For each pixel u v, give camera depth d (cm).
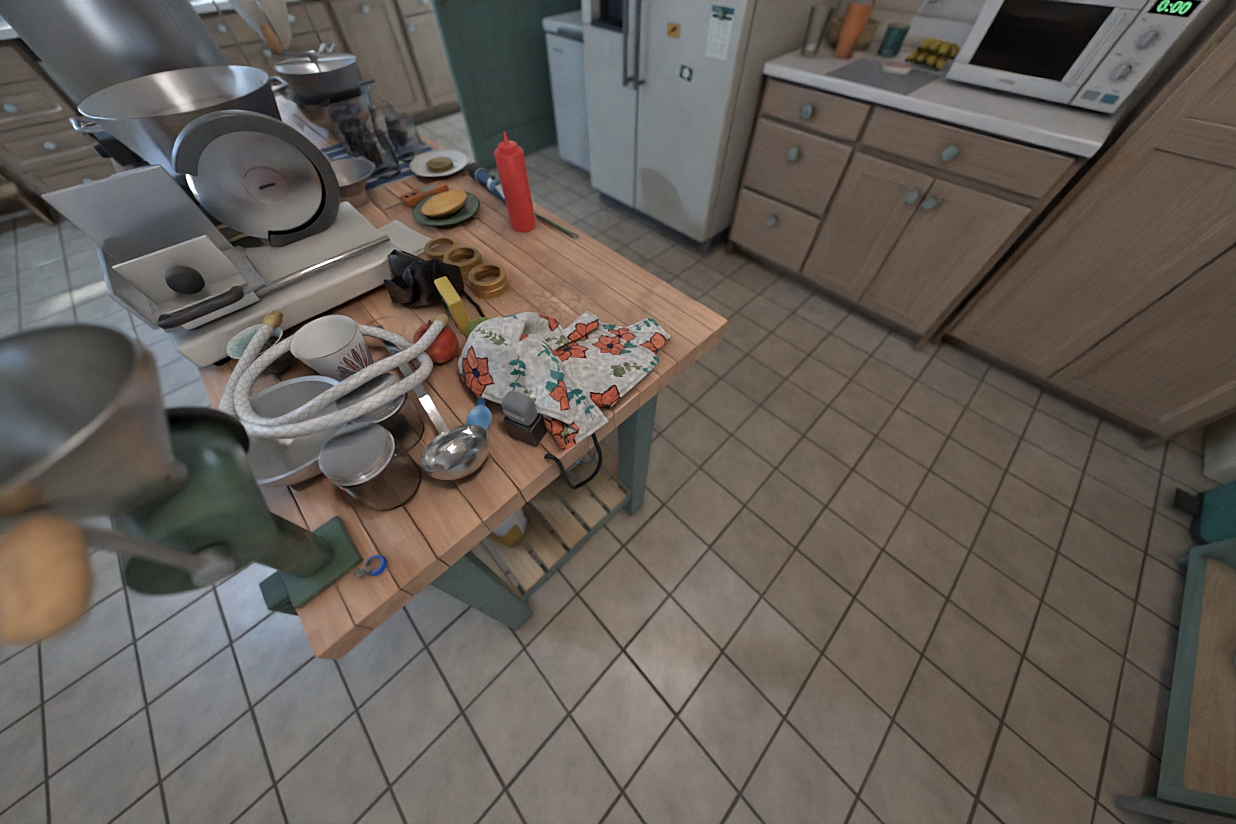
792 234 192.9
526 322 61.4
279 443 53.8
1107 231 127.6
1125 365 142.0
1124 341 138.2
